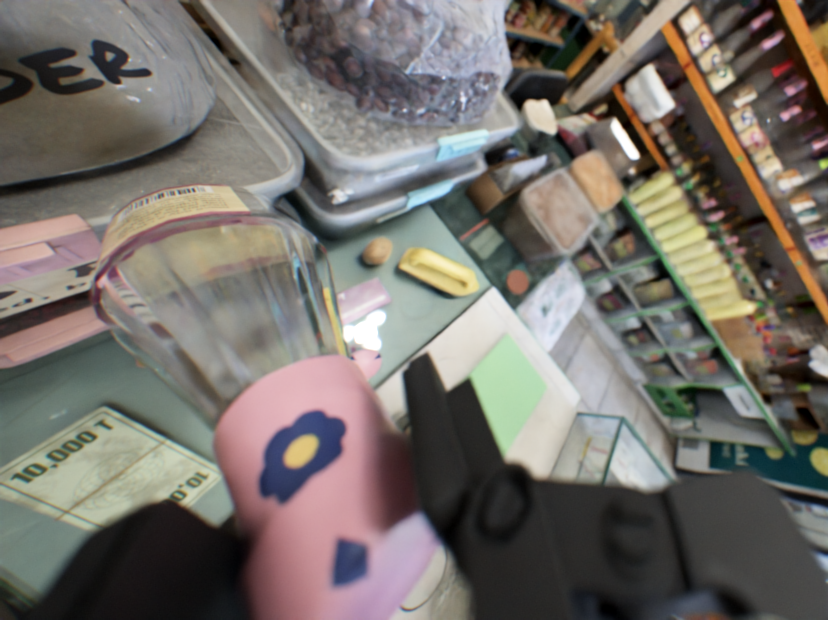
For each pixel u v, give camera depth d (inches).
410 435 2.05
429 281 20.17
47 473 9.63
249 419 2.60
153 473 10.93
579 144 41.61
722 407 84.58
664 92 41.99
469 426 2.31
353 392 3.01
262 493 2.17
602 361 79.42
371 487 2.16
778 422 65.04
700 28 38.53
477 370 20.96
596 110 52.85
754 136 41.29
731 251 51.30
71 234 5.70
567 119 45.18
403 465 2.40
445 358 20.10
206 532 2.02
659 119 52.19
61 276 7.10
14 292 6.70
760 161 45.35
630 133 63.76
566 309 56.68
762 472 69.10
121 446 10.70
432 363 2.75
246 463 2.35
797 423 69.27
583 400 69.23
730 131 42.05
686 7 38.97
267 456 2.35
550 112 41.80
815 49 33.25
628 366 82.64
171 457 11.32
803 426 68.01
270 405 2.69
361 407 2.85
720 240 50.25
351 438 2.51
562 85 44.49
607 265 72.18
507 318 24.98
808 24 36.03
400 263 19.20
